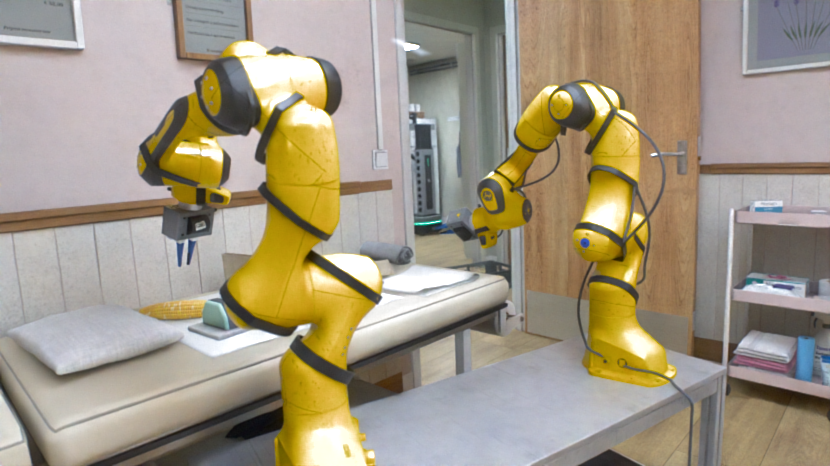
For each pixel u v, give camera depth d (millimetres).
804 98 2117
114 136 1429
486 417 1082
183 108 916
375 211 2145
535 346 2845
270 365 1030
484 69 4730
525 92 2829
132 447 853
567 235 2763
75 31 1319
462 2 4454
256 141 1746
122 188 1453
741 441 1812
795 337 2249
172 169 1041
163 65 1510
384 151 2154
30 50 1272
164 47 1508
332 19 1933
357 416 1111
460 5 4437
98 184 1408
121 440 831
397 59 2173
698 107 2231
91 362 937
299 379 829
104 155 1414
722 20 2285
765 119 2225
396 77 2186
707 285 2479
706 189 2427
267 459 958
